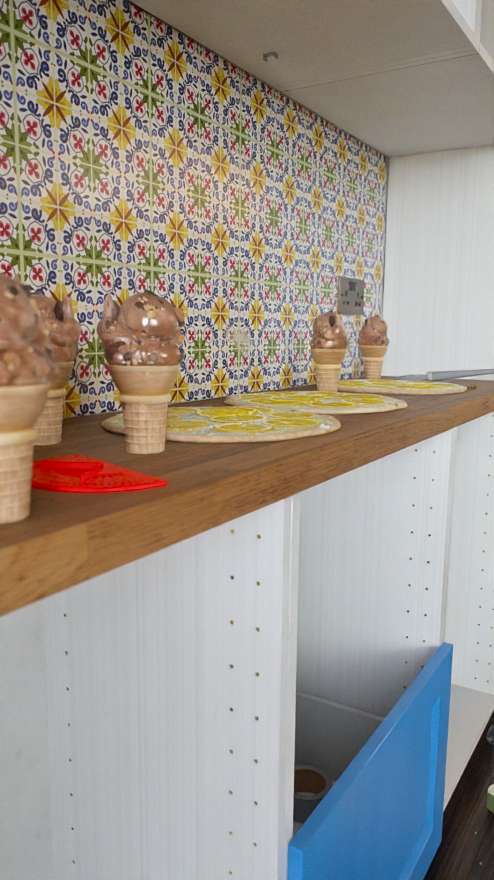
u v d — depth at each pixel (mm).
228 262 1218
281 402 1065
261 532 702
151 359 642
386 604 1295
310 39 1071
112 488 513
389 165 1799
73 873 936
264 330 1345
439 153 1729
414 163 1764
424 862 1220
